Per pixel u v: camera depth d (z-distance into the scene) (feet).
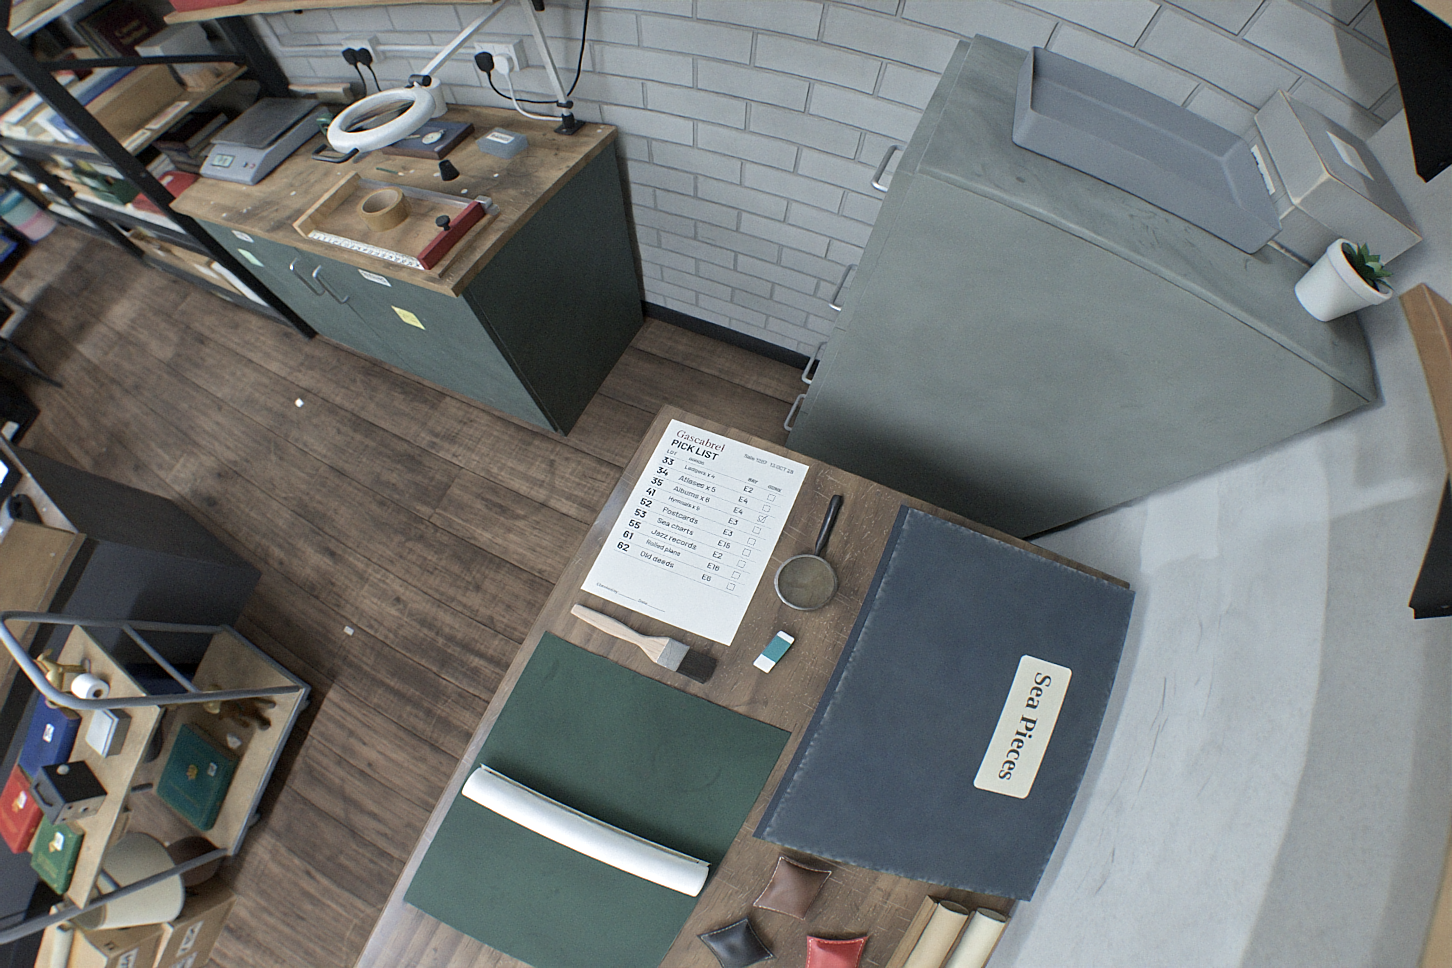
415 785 4.259
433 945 1.597
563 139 3.449
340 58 3.539
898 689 2.039
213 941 3.212
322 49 3.389
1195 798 1.365
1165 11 1.499
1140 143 1.619
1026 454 2.741
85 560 2.866
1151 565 2.342
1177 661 1.850
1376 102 1.267
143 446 5.502
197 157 4.443
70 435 5.523
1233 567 1.775
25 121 3.201
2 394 4.933
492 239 3.039
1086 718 1.970
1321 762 0.997
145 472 5.360
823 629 2.238
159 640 3.743
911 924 1.701
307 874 3.744
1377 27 1.033
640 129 3.586
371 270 3.064
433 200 3.125
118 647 3.290
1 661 2.192
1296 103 1.329
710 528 2.396
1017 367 2.139
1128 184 1.446
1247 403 1.608
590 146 3.410
